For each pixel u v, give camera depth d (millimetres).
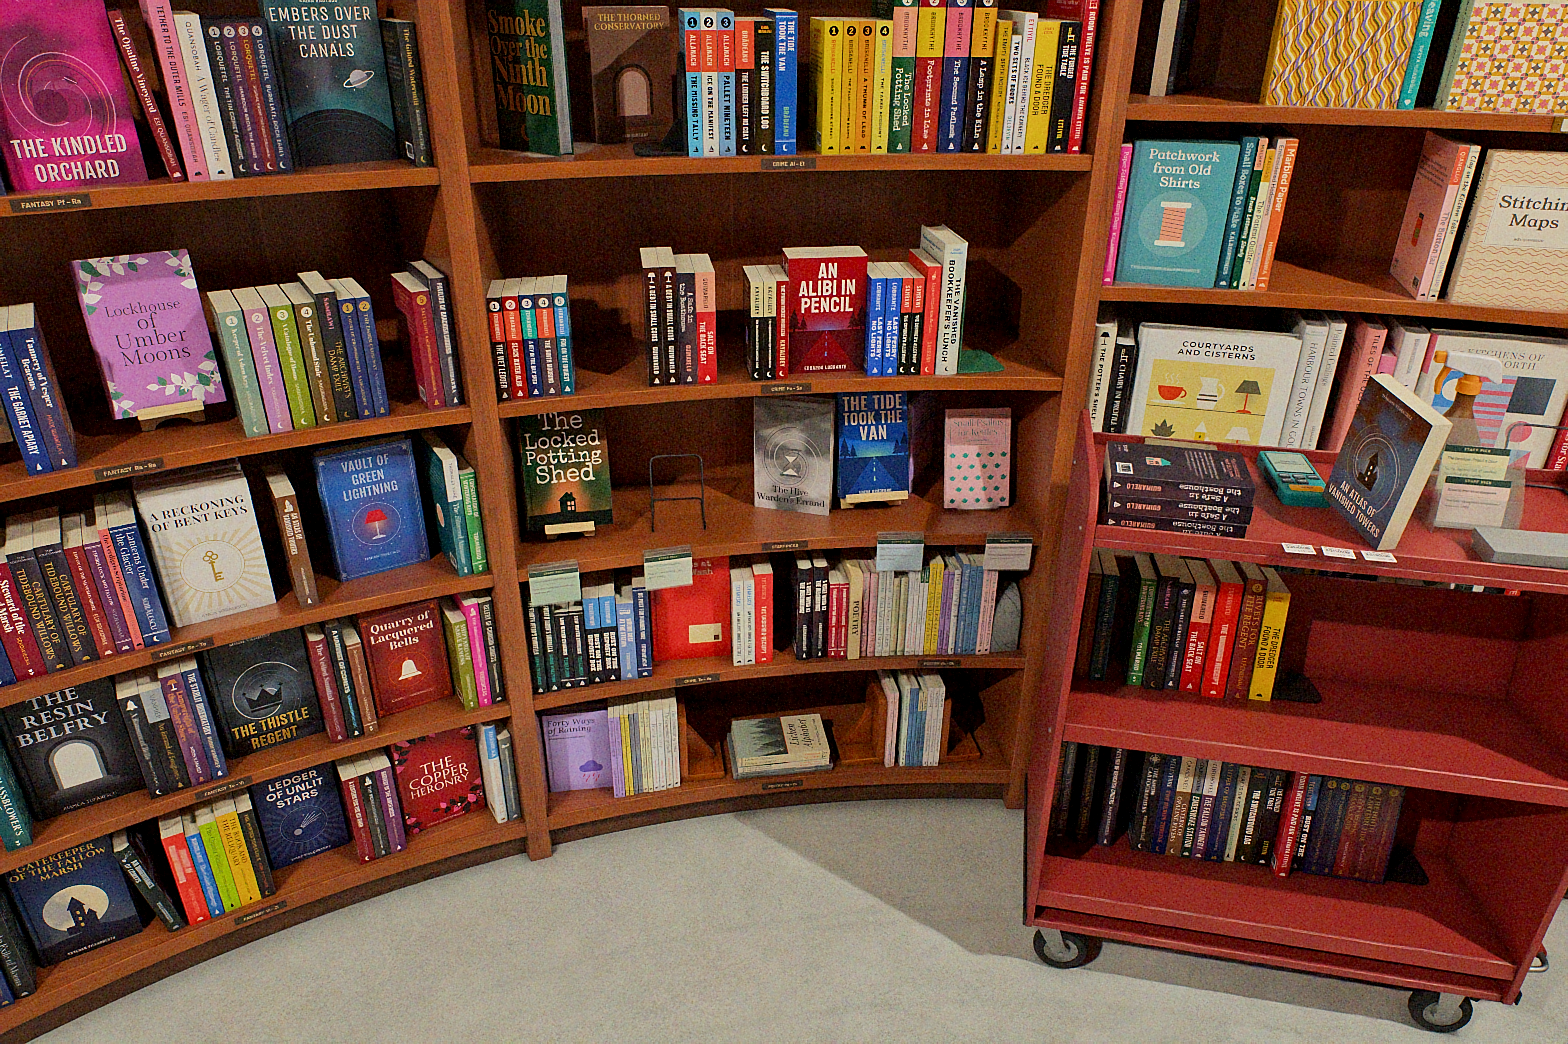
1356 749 1700
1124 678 1912
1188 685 1870
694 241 2073
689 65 1668
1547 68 1624
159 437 1672
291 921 2087
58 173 1447
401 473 1889
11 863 1715
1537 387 1823
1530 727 1798
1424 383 1865
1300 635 1936
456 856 2207
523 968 2012
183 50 1438
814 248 1921
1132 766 2106
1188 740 1706
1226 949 1885
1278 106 1716
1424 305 1797
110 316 1614
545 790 2222
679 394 1889
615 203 2019
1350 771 1668
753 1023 1911
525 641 2017
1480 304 1786
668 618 2164
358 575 1922
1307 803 1955
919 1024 1912
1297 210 2049
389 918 2114
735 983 1986
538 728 2158
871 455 2136
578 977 1995
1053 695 1822
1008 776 2365
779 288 1852
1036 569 2133
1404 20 1640
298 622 1823
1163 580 1815
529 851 2241
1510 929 1804
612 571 2135
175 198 1490
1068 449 2002
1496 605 1855
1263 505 1683
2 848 1728
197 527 1731
